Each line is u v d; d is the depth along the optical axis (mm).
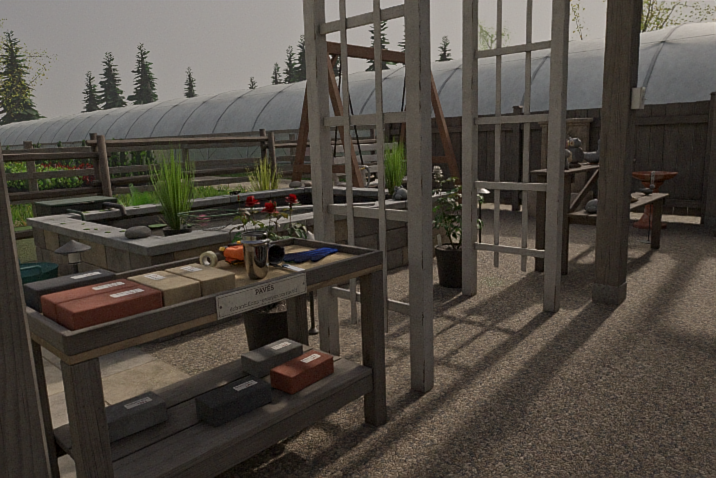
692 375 2193
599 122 6113
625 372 2241
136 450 1401
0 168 811
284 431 1575
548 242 2957
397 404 2041
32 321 1237
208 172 6053
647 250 4451
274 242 2027
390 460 1690
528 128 2979
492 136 7082
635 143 5928
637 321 2827
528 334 2699
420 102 1917
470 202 3253
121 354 2617
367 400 1890
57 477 1495
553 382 2175
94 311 1165
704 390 2065
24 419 870
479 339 2656
